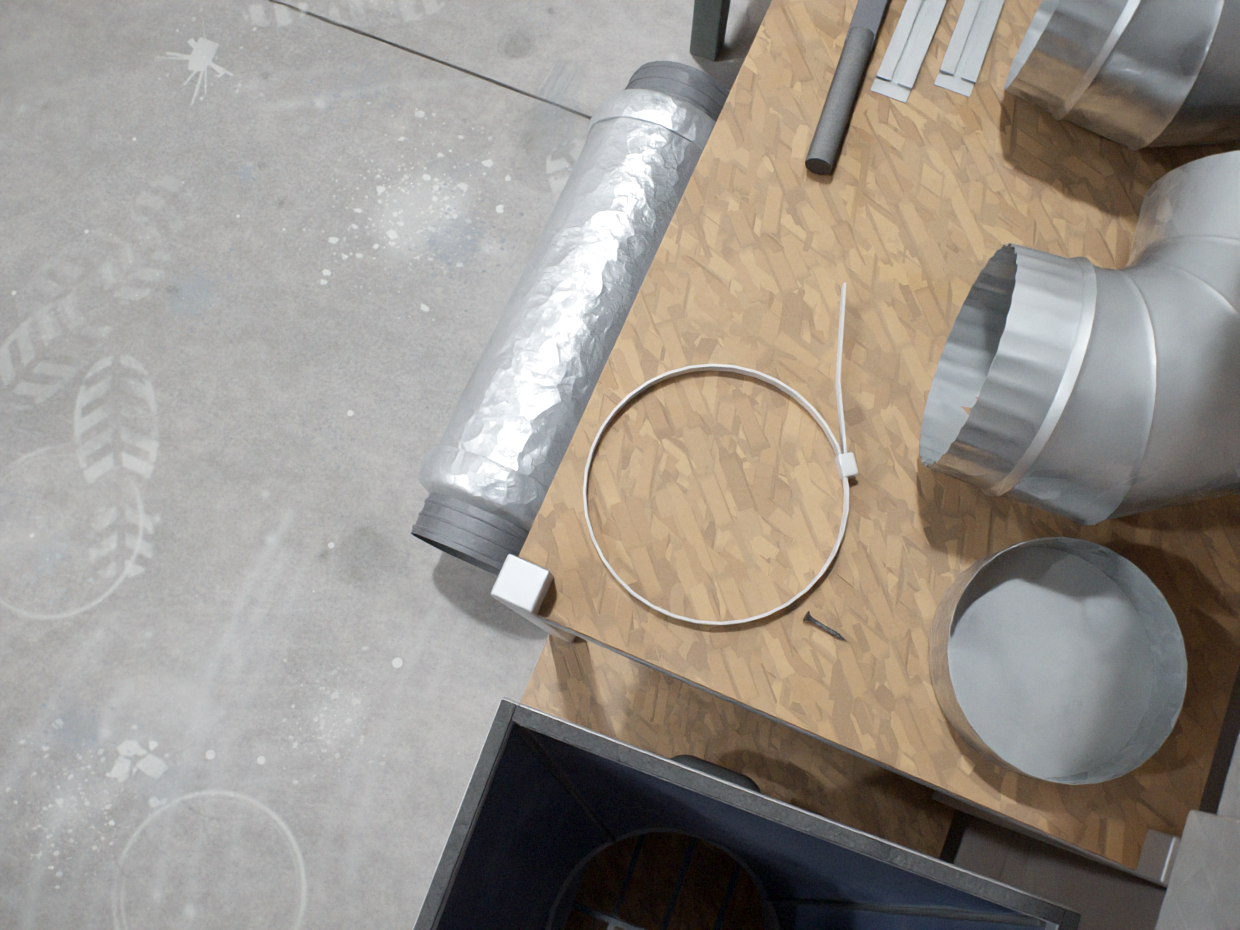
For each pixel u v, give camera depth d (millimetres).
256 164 1292
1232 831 164
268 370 1224
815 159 686
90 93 1318
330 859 1089
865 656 623
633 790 682
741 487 649
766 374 667
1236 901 155
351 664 1140
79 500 1185
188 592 1159
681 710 1022
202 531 1176
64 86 1321
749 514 645
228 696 1131
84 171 1290
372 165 1292
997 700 614
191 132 1304
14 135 1303
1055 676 618
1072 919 549
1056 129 712
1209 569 636
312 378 1222
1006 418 529
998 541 641
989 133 711
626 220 1068
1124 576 616
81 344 1232
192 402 1214
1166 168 705
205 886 1082
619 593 632
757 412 661
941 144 709
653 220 1075
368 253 1262
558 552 638
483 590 1160
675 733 1016
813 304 679
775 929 879
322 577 1164
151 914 1074
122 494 1187
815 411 650
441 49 1333
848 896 750
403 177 1287
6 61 1331
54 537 1174
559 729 574
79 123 1307
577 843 830
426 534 1016
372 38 1346
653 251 1075
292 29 1341
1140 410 512
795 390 665
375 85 1320
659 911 976
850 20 733
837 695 617
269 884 1083
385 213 1275
